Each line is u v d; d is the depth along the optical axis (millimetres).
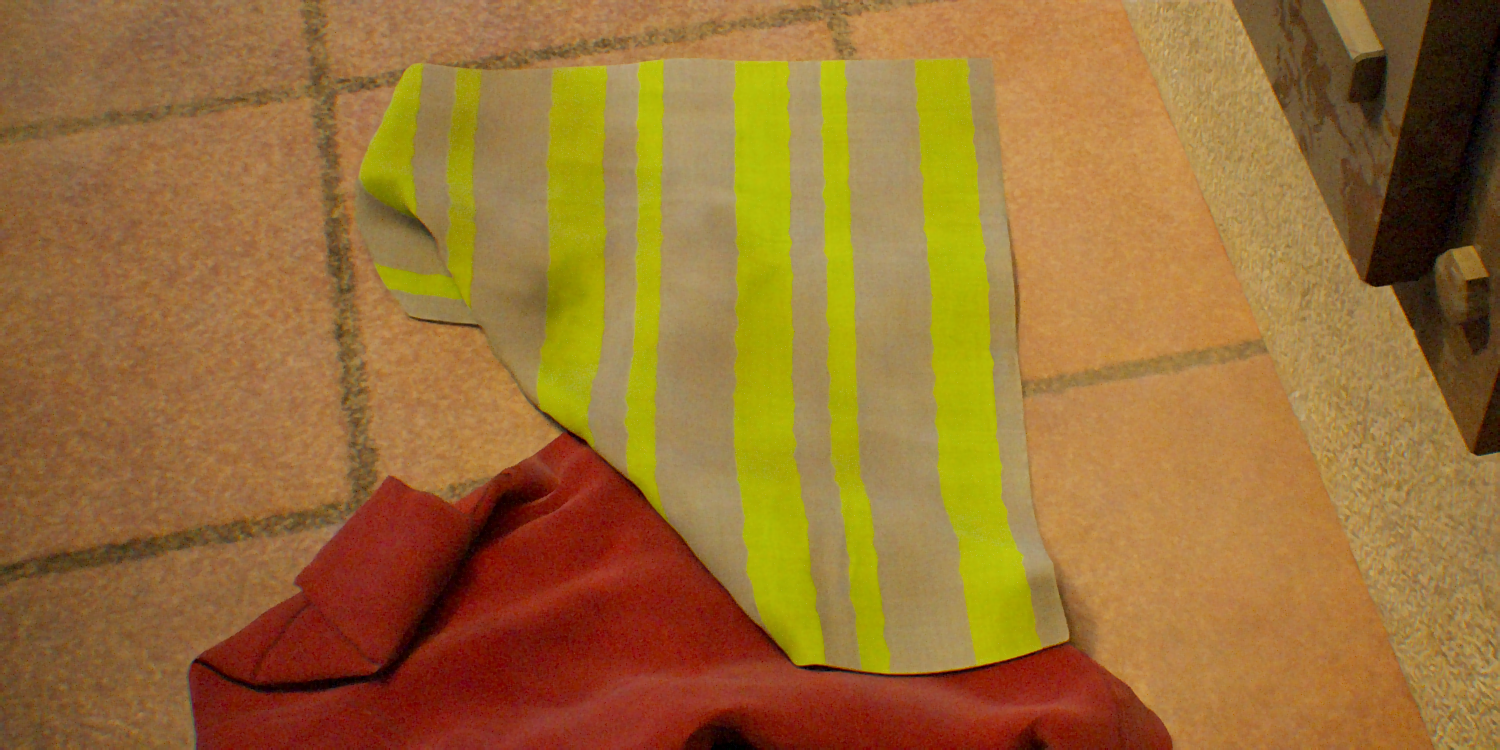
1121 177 1001
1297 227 880
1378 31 623
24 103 1017
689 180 987
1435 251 662
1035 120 1022
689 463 870
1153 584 873
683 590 851
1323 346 874
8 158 997
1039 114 1024
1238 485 902
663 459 869
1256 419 922
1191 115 989
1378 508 845
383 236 967
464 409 918
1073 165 1005
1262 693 845
